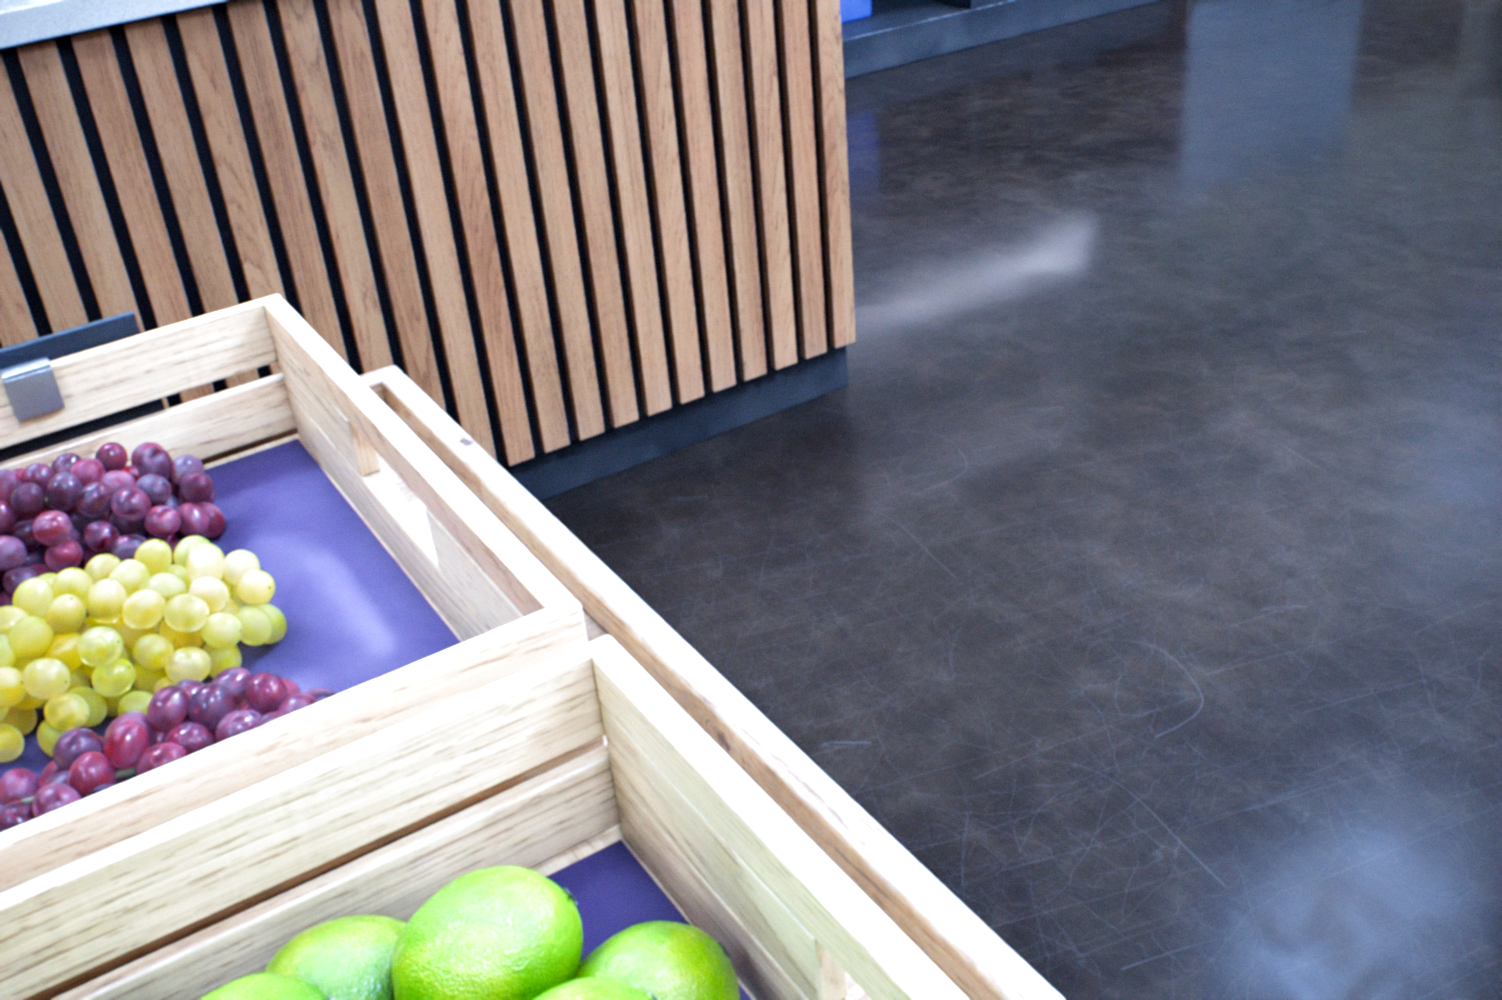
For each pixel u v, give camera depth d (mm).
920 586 2014
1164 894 1497
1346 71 4008
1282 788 1615
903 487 2247
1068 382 2506
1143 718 1738
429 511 596
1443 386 2390
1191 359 2545
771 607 1999
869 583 2030
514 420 2160
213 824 416
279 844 432
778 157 2225
